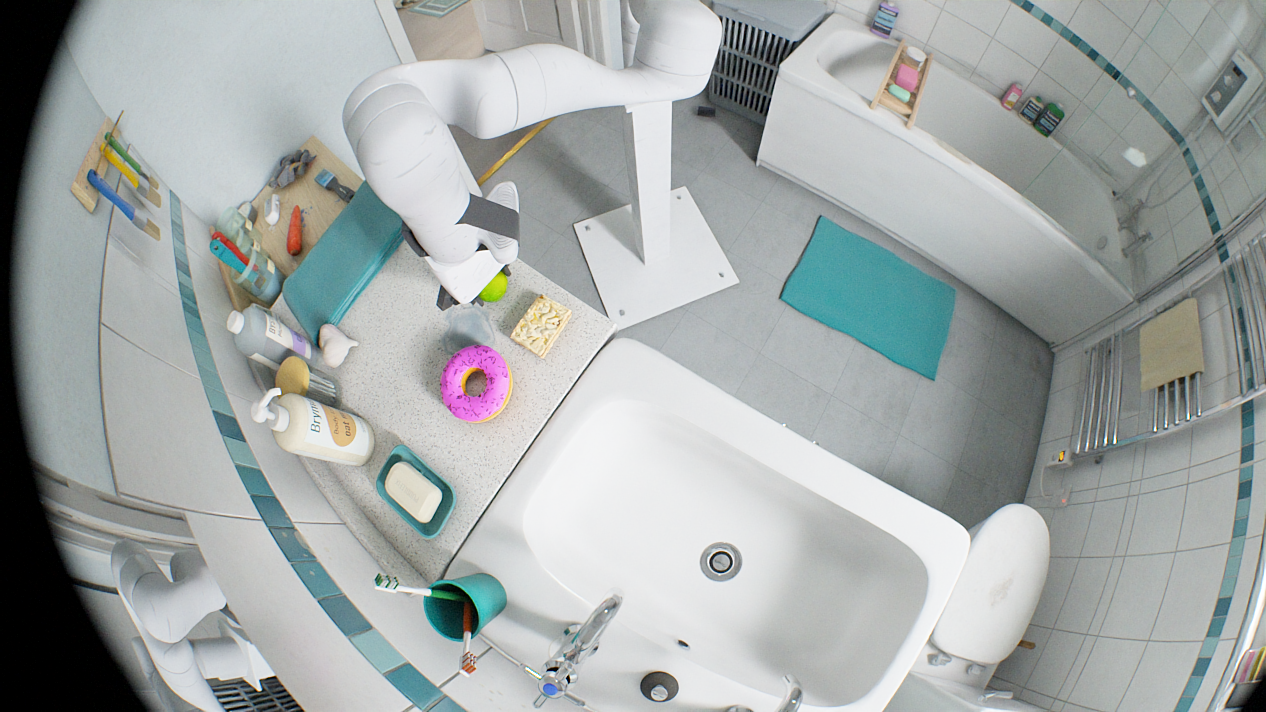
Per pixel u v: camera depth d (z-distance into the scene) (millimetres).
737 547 575
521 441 495
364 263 565
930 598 418
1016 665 689
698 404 531
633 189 1238
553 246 1601
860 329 1506
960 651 647
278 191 721
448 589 357
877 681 369
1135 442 742
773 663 466
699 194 1745
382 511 428
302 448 328
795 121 1501
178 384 224
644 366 549
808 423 1357
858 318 1529
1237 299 480
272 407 308
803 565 563
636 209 1312
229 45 432
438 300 463
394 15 852
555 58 296
